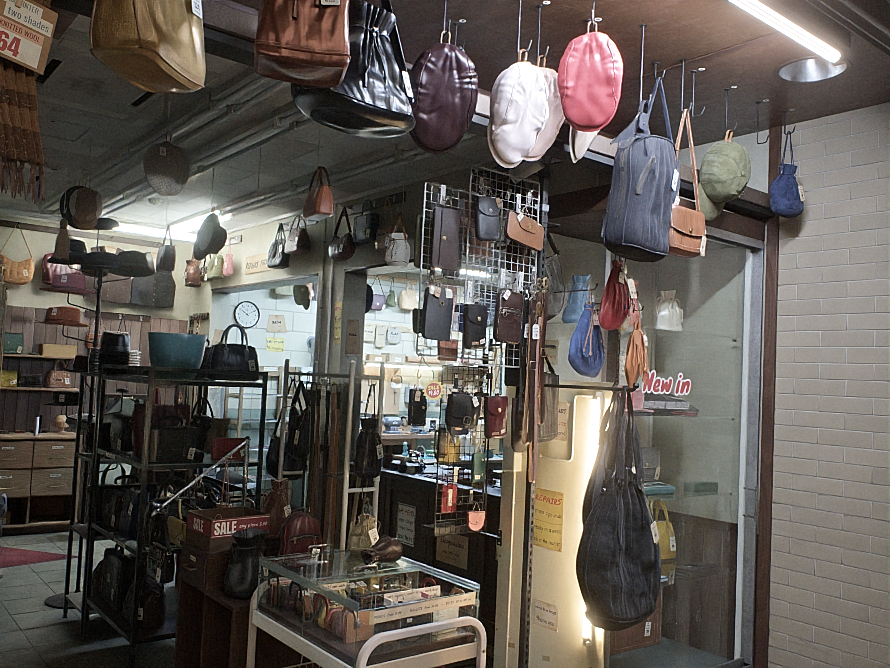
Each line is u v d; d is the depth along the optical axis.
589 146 2.448
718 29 2.426
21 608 4.969
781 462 3.177
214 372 4.097
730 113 3.154
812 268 3.135
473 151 4.616
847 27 2.244
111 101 3.940
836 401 3.024
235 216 6.511
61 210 5.345
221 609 3.213
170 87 1.586
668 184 2.354
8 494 6.910
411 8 2.386
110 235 7.876
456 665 4.350
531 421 2.514
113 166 5.102
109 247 7.812
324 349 6.091
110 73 3.558
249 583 3.053
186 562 3.346
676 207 2.552
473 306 2.398
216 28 1.762
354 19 1.775
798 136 3.220
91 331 7.776
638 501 2.332
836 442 3.013
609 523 2.248
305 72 1.506
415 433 9.476
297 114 3.871
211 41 1.772
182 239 8.330
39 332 7.486
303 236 6.248
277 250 6.579
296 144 4.649
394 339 9.984
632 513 2.318
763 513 3.204
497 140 2.054
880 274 2.931
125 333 4.852
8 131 1.323
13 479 6.936
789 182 3.041
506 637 2.985
